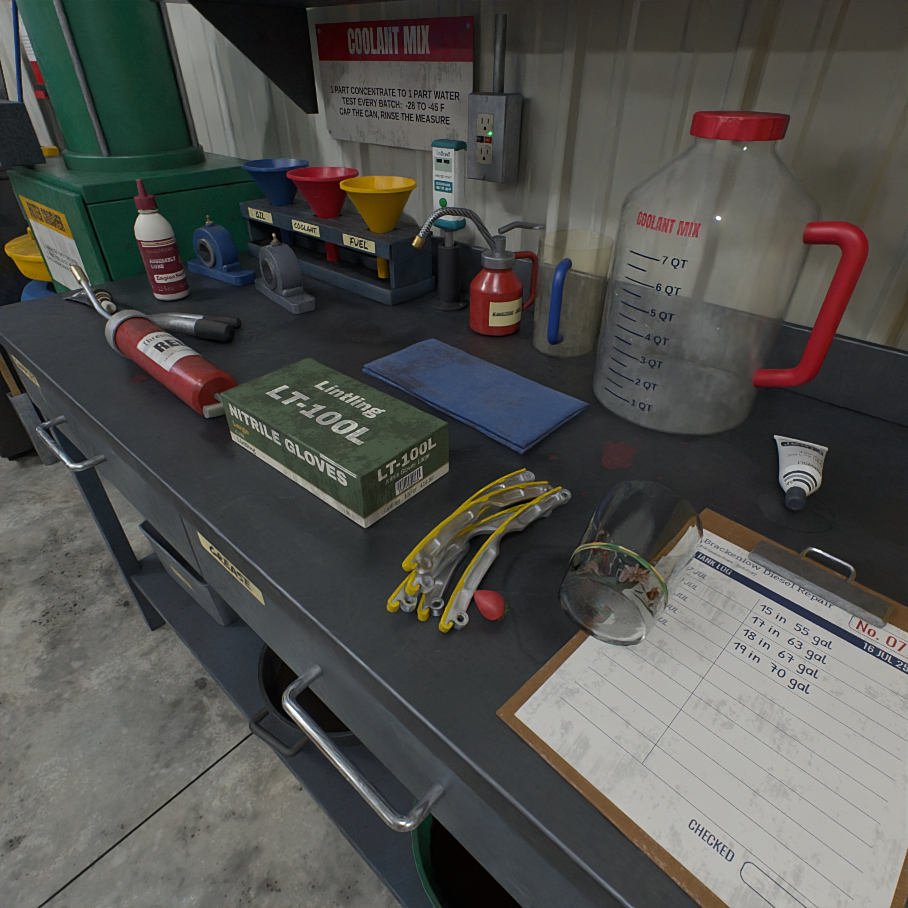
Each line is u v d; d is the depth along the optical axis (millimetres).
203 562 672
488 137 912
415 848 834
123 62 1123
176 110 1238
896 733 380
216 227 1125
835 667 421
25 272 1612
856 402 731
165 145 1234
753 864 317
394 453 540
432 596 468
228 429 694
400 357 839
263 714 1010
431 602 462
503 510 561
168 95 1210
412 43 985
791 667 421
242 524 553
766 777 356
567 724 384
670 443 674
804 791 349
